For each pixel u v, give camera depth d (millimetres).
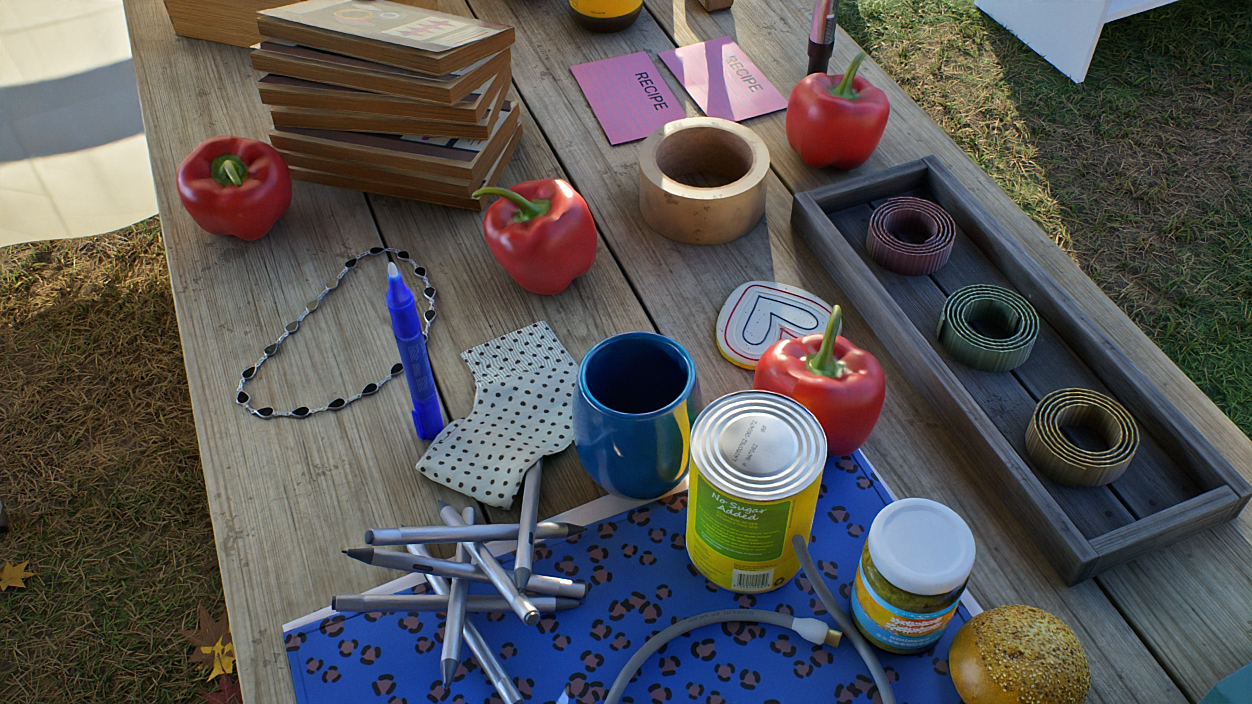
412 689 609
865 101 866
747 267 838
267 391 758
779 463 587
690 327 796
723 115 965
